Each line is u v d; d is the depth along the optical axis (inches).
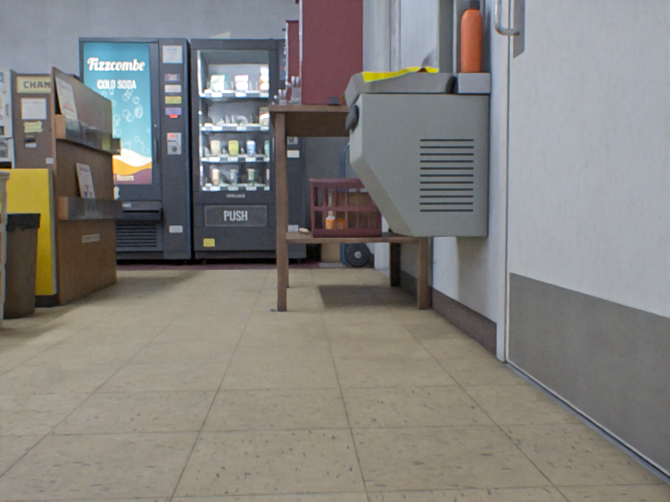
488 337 82.00
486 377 68.79
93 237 142.60
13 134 225.14
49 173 119.31
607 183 49.93
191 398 61.57
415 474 43.65
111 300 129.46
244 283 158.61
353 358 77.88
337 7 110.61
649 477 42.99
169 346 85.25
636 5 45.50
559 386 59.25
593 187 52.28
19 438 50.93
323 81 111.28
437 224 81.70
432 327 98.16
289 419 55.26
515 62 70.48
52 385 66.40
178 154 206.25
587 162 53.32
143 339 89.98
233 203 208.12
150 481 42.72
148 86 204.45
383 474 43.68
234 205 208.53
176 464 45.56
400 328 97.45
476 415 56.10
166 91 204.49
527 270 67.33
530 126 66.15
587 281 53.49
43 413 57.20
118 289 147.60
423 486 41.75
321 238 115.83
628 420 46.96
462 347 83.82
